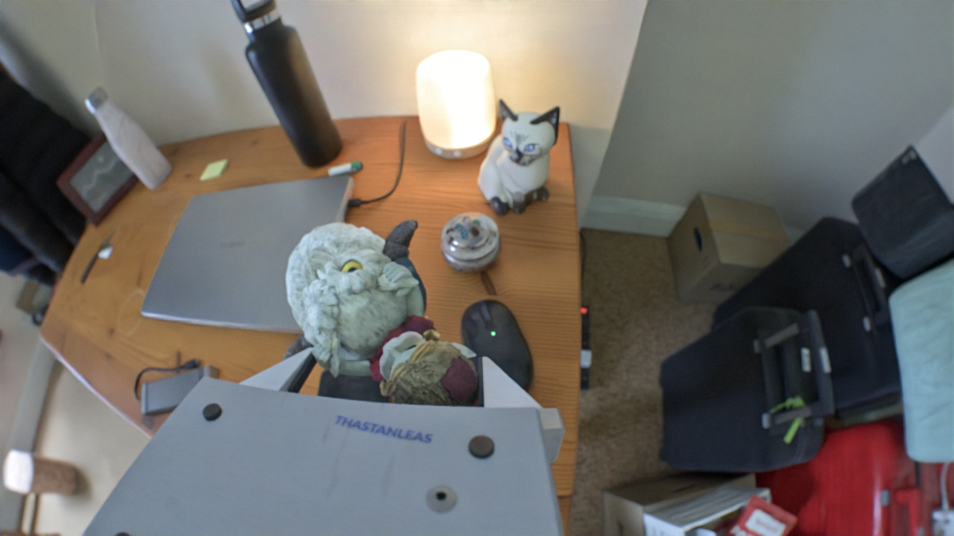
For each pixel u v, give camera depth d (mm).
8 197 268
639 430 887
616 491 754
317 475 59
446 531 51
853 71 435
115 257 406
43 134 339
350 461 64
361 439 70
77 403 904
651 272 1164
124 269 389
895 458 213
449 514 54
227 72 449
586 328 995
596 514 772
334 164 456
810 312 372
